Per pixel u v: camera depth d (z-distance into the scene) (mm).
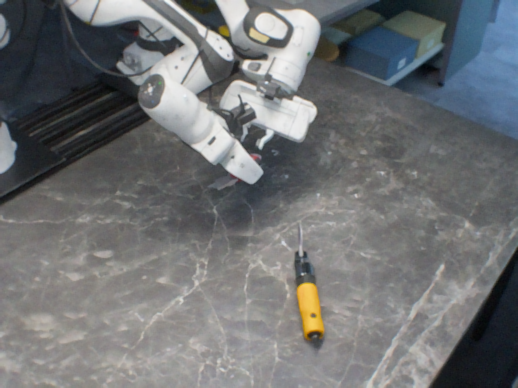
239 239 1388
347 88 1969
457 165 1662
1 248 1321
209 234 1396
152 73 1185
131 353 1126
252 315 1216
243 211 1465
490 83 3876
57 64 3772
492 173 1642
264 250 1364
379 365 1132
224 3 1389
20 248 1325
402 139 1749
